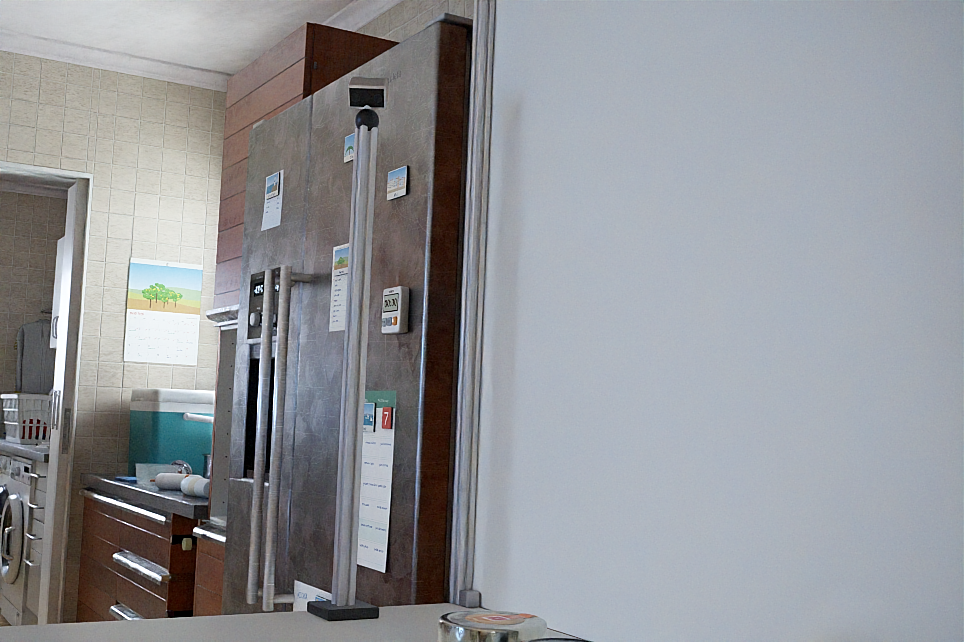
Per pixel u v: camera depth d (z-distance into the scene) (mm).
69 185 7320
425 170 1833
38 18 4167
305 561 2127
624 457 1105
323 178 2200
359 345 1243
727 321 996
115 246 4539
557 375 1214
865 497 852
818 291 908
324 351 2128
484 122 1377
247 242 2554
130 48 4479
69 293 4478
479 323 1355
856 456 862
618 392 1121
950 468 791
